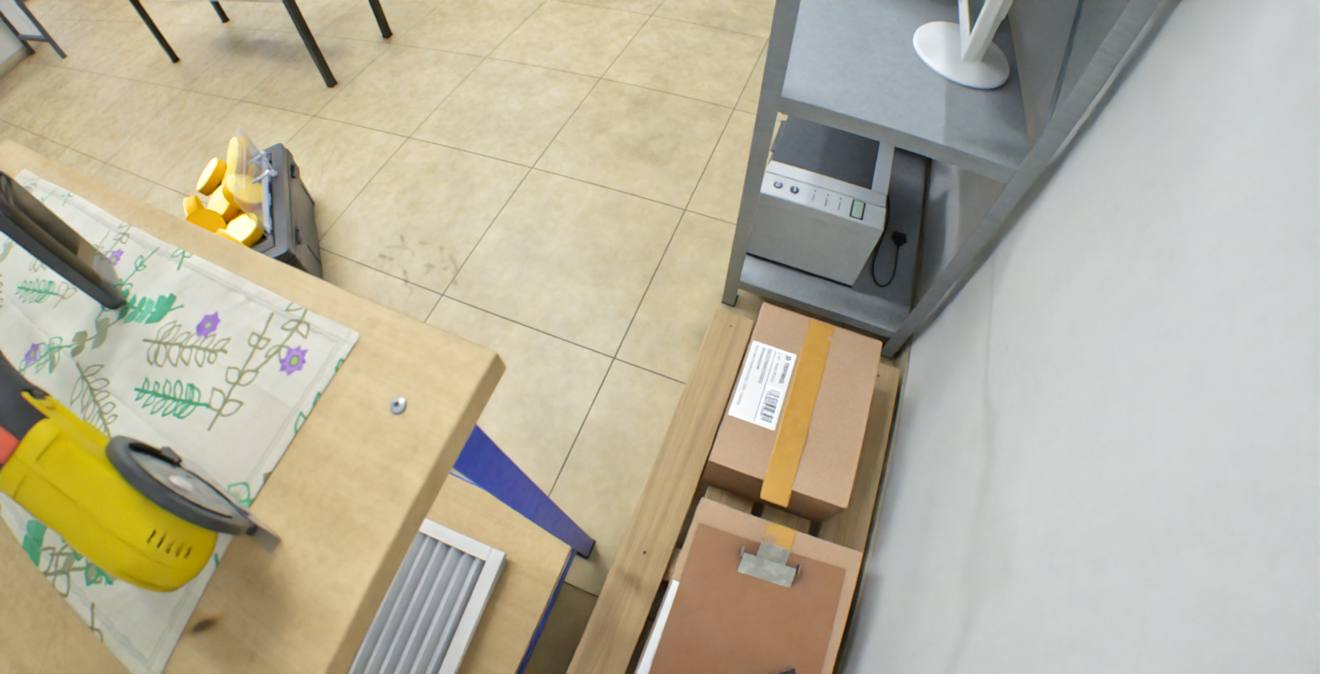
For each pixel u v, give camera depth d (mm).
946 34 760
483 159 1421
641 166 1393
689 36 1732
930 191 1246
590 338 1130
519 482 435
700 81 1591
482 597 698
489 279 1212
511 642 695
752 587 697
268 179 1131
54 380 266
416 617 687
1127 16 407
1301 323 211
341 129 1523
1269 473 209
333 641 202
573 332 1138
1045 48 700
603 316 1158
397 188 1374
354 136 1501
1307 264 213
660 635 669
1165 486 289
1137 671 249
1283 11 243
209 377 269
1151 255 373
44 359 273
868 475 894
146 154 1538
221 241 323
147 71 1864
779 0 566
